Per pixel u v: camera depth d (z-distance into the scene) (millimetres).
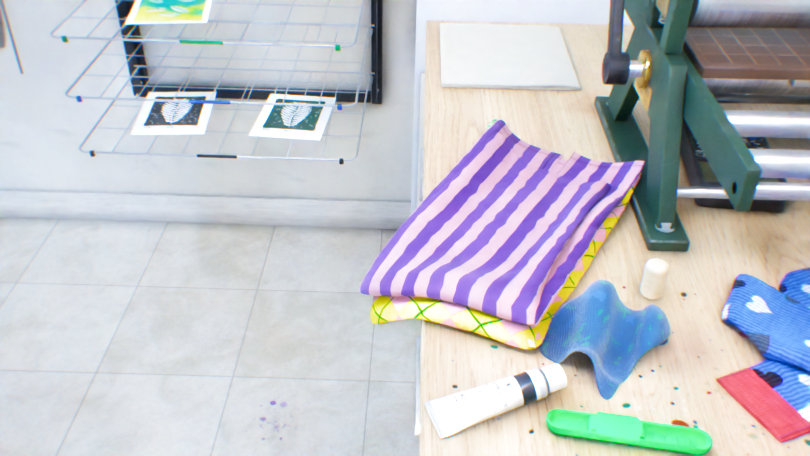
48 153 2193
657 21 899
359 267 2144
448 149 1009
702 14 837
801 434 641
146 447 1648
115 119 2127
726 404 668
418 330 1945
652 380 689
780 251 844
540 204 871
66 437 1667
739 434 643
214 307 2003
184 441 1661
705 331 740
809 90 891
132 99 1556
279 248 2208
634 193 905
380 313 786
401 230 826
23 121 2140
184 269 2126
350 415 1723
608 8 1902
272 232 2269
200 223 2300
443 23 1344
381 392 1779
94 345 1888
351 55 2003
